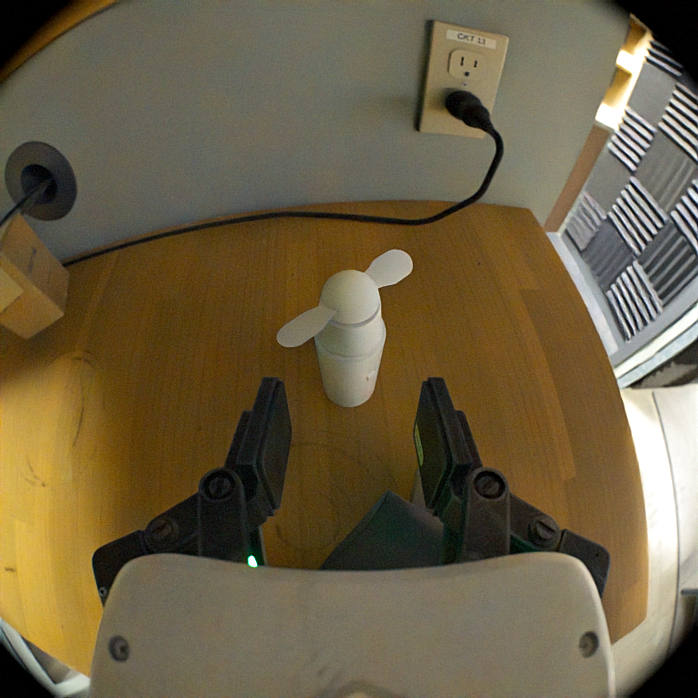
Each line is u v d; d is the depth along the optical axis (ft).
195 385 0.709
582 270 4.703
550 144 0.762
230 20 0.415
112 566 0.178
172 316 0.804
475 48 0.496
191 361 0.739
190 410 0.681
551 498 0.565
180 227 0.987
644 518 0.496
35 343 0.782
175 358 0.744
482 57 0.514
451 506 0.255
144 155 0.721
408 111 0.717
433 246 0.905
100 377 0.720
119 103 0.533
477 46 0.489
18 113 0.369
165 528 0.212
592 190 3.816
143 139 0.670
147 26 0.354
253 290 0.835
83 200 0.786
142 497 0.581
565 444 0.620
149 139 0.677
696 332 2.081
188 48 0.458
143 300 0.837
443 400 0.316
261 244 0.919
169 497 0.585
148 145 0.695
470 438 0.303
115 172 0.739
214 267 0.882
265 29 0.460
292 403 0.688
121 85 0.485
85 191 0.757
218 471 0.253
